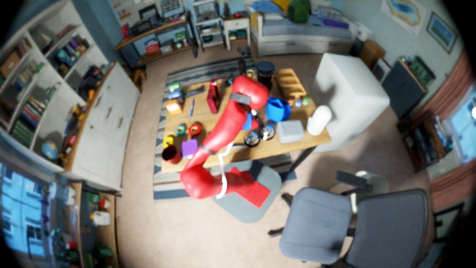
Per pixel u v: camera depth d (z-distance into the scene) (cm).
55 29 54.1
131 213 131.1
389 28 112.5
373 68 183.2
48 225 46.5
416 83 88.9
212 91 77.2
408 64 98.9
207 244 113.2
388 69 141.4
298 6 158.4
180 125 83.4
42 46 41.3
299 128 68.1
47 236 38.3
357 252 45.5
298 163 111.4
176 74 233.4
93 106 114.8
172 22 179.5
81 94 106.1
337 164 133.1
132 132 185.4
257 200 100.6
